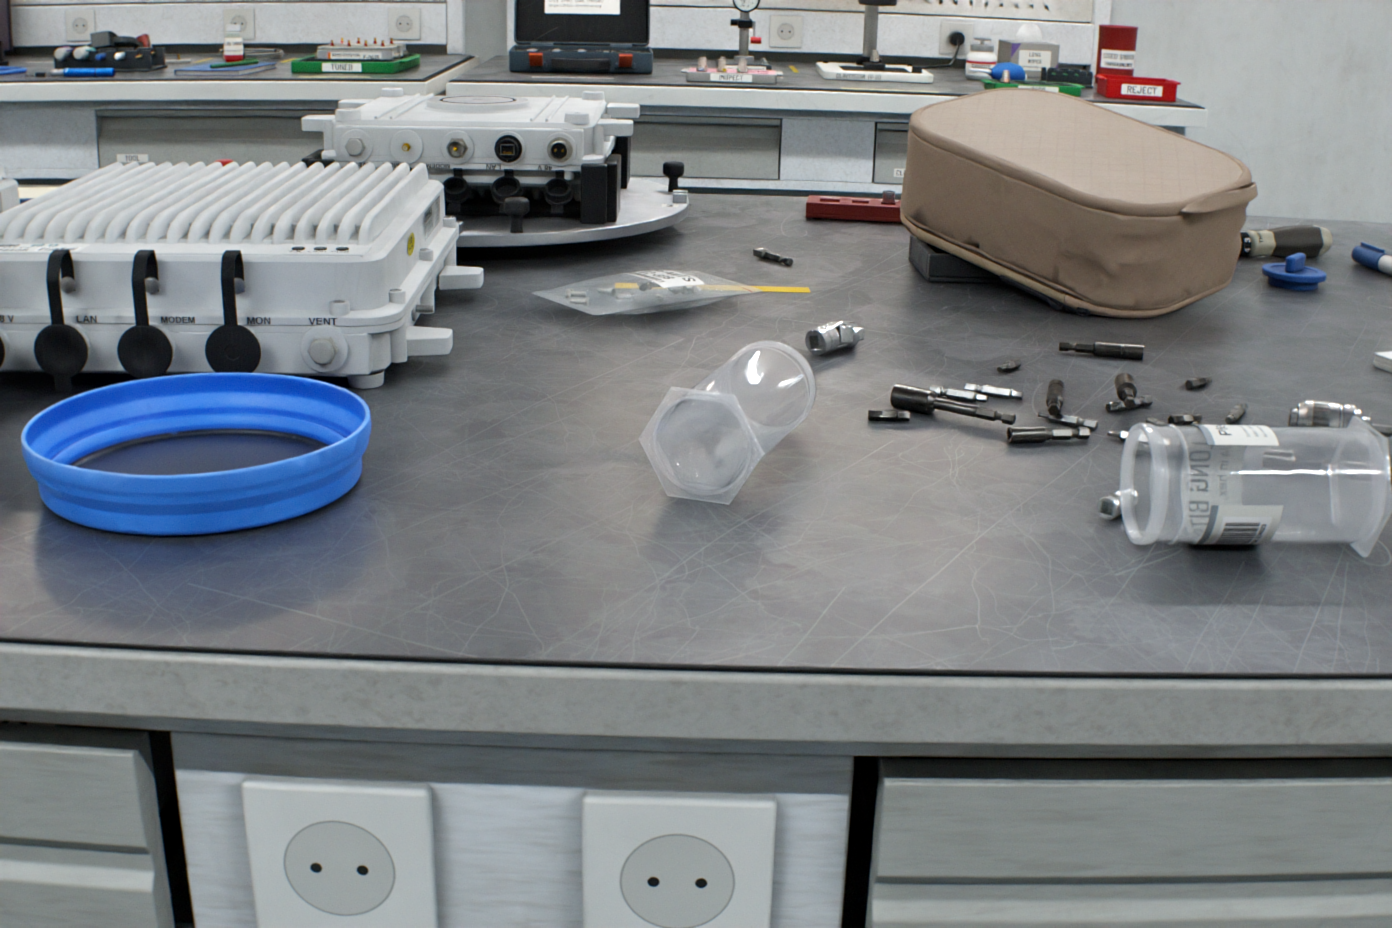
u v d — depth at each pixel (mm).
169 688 612
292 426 860
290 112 3144
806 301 1235
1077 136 1291
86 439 817
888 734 617
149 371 926
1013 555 731
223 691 612
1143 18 3812
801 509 783
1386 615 670
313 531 734
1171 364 1082
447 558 708
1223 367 1080
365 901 674
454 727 617
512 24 3747
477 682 610
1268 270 1360
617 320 1156
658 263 1362
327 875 670
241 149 3168
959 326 1170
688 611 661
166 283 937
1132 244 1178
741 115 3150
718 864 666
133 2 3795
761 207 1666
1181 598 686
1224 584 702
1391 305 1306
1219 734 618
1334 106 3877
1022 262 1241
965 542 746
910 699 612
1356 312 1272
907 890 670
